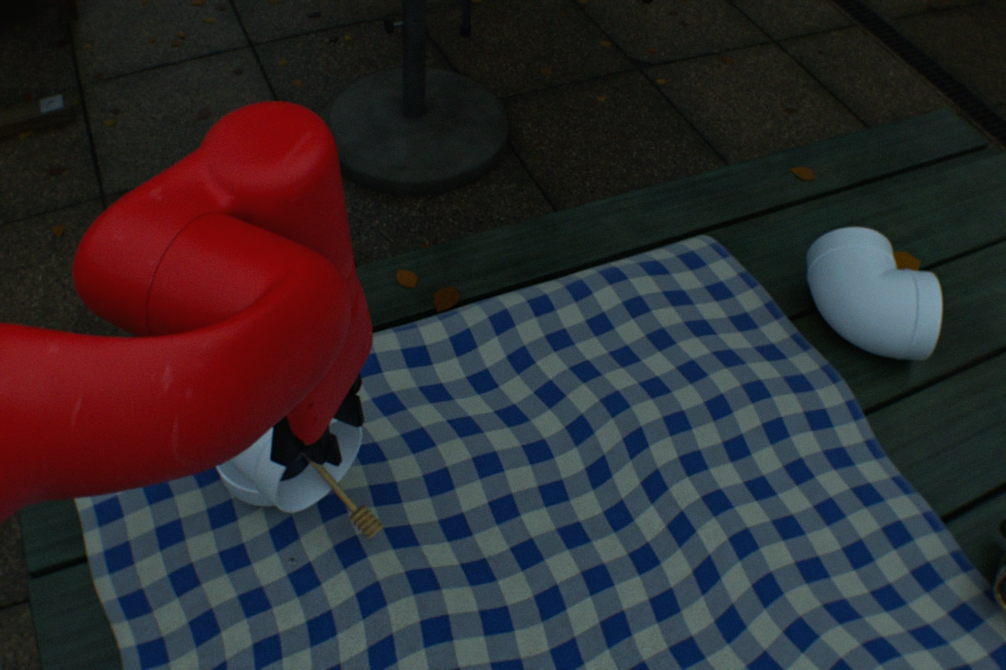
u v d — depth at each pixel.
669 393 0.987
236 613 0.797
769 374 1.011
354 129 2.315
